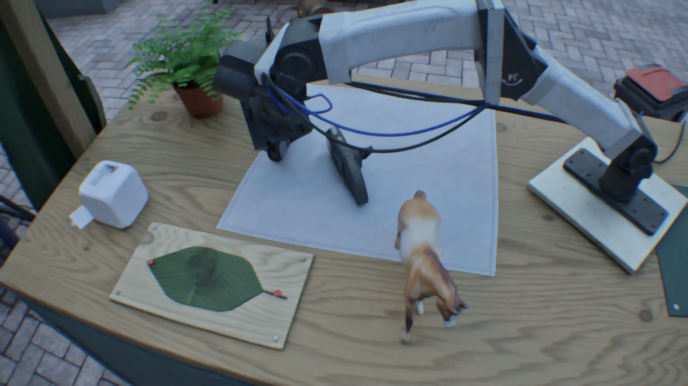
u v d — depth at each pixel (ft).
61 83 2.372
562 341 1.679
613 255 1.905
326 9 9.253
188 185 2.410
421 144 1.602
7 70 2.277
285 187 2.361
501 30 1.410
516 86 1.578
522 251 2.008
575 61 8.598
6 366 4.476
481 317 1.794
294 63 1.621
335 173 2.411
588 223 2.021
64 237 2.180
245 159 2.531
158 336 1.786
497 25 1.399
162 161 2.559
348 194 2.303
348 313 1.846
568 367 1.597
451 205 2.222
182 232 2.150
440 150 2.503
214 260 2.020
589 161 2.269
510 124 2.642
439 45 1.559
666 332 1.632
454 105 2.786
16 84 2.390
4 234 5.337
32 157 2.492
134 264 2.022
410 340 1.746
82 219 2.257
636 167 1.830
